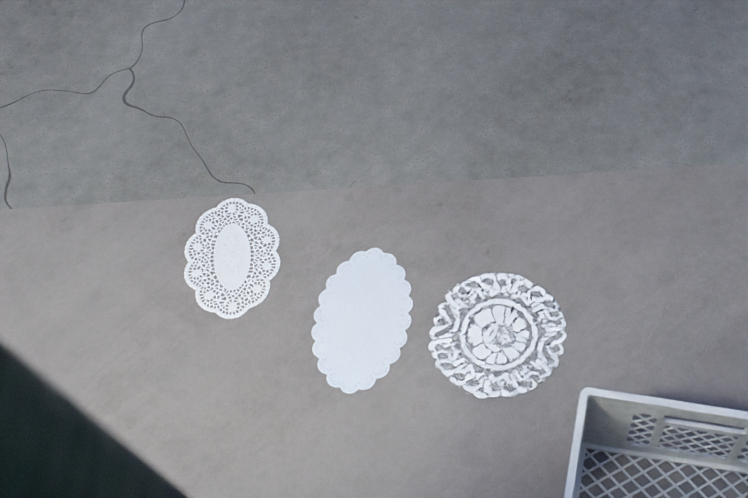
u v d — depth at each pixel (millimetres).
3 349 545
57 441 595
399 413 1811
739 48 2248
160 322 1887
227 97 2159
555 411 1818
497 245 1978
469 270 1950
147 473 735
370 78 2190
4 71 2181
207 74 2187
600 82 2196
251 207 2008
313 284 1930
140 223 1987
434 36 2249
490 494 1744
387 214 2007
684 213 2020
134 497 710
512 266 1956
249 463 1762
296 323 1891
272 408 1811
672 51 2241
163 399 1815
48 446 584
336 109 2149
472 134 2125
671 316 1911
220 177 2063
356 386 1833
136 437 1781
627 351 1876
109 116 2130
